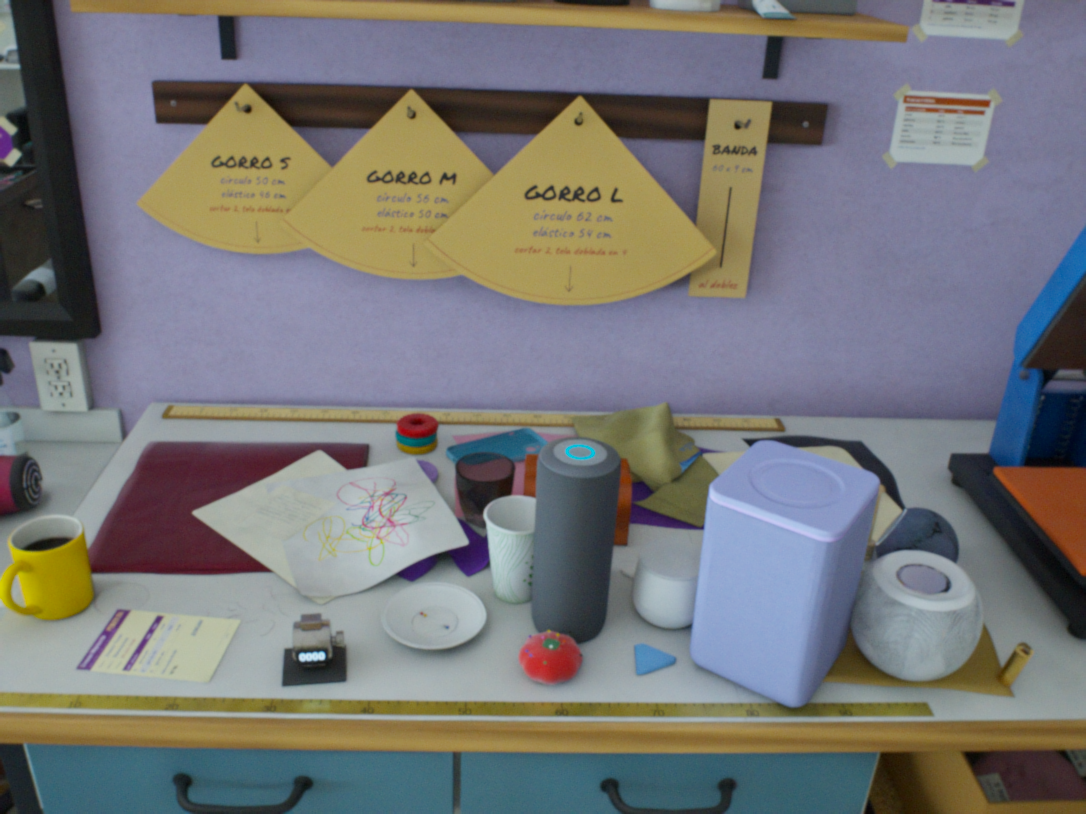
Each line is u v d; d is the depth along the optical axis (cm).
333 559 123.8
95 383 162.2
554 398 166.0
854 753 105.1
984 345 164.0
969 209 153.6
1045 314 118.2
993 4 139.9
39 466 146.9
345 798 105.7
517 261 147.8
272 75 141.7
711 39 141.3
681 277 157.2
